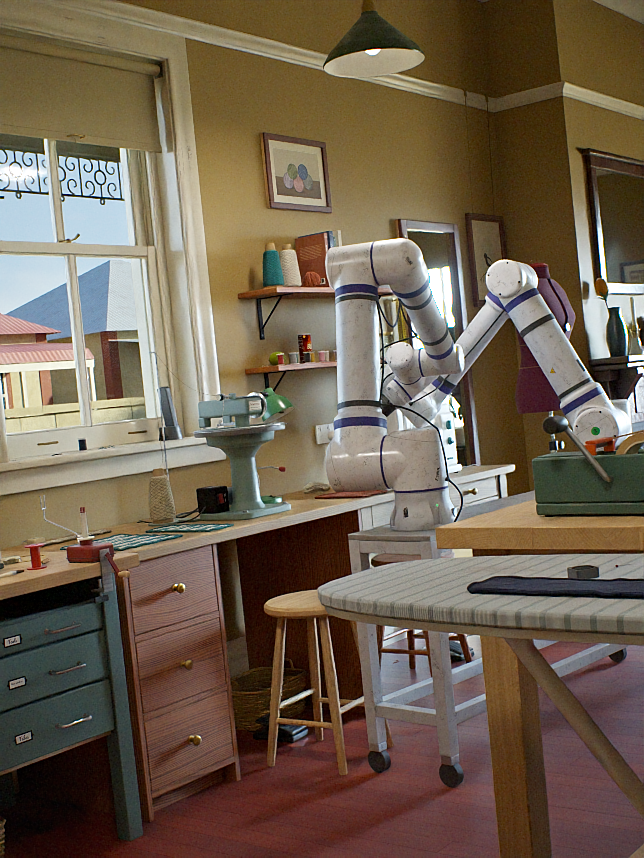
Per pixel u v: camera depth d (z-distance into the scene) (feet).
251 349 15.016
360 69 13.391
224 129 14.839
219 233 14.664
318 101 16.397
